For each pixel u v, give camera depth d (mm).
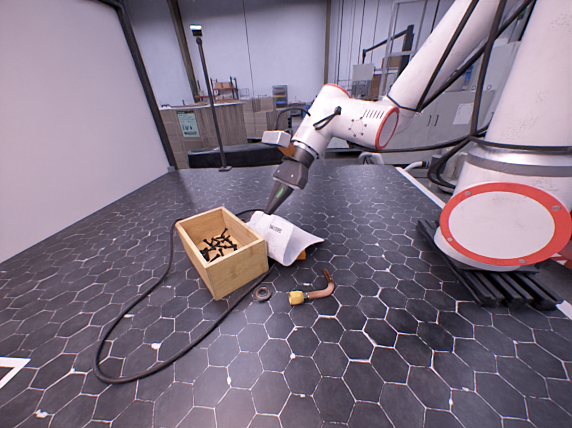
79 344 358
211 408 274
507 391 274
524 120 229
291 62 12821
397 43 11770
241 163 2050
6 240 574
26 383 312
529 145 226
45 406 287
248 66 13208
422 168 3710
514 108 234
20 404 290
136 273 500
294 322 371
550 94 209
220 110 2907
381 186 871
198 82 13972
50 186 669
